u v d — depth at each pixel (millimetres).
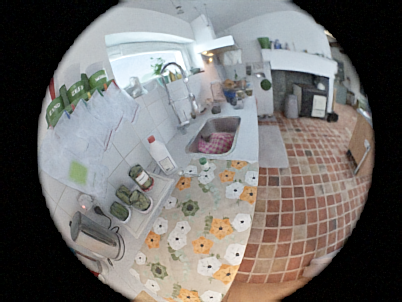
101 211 303
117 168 453
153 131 681
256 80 2092
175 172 545
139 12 260
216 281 146
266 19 921
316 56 852
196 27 899
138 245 263
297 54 1128
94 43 159
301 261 340
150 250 249
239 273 524
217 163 518
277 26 946
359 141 442
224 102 1198
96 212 275
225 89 1038
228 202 356
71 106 160
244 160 486
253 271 499
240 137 624
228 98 1095
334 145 1115
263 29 1159
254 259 607
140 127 587
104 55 264
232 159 512
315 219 611
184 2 383
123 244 252
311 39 696
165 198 433
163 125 761
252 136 601
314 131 1580
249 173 424
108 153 408
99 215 301
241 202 342
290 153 1445
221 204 358
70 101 159
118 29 235
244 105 992
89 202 247
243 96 1150
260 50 1503
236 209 328
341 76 1335
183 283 145
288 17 588
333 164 918
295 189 1012
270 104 2325
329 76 936
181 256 231
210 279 154
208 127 941
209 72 1457
